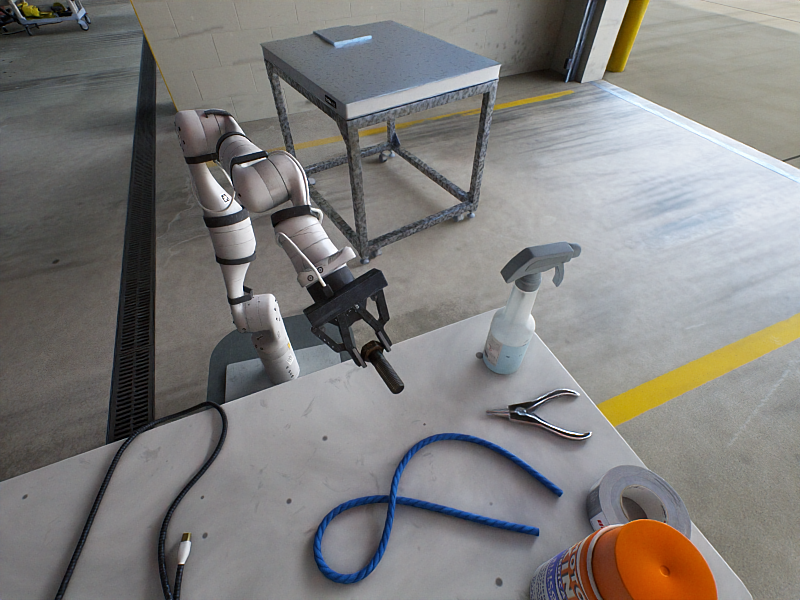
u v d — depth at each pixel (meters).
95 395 1.494
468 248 2.045
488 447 0.593
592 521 0.522
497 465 0.581
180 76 2.762
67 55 4.374
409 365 0.701
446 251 2.031
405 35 1.940
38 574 0.498
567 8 3.495
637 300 1.783
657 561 0.294
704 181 2.448
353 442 0.608
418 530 0.525
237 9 2.631
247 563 0.503
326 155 2.741
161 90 3.618
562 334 1.659
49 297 1.847
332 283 0.589
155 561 0.506
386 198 2.369
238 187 0.570
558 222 2.185
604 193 2.373
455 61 1.666
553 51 3.766
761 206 2.261
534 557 0.503
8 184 2.538
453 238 2.103
